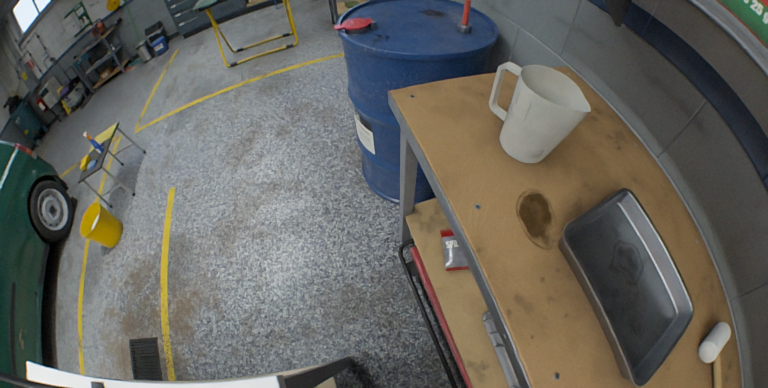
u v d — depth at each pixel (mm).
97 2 1919
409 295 1163
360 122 1067
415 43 717
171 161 1680
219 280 1204
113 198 1522
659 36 327
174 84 2342
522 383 283
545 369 272
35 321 617
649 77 404
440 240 964
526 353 288
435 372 972
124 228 1371
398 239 1312
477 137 488
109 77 2856
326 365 654
